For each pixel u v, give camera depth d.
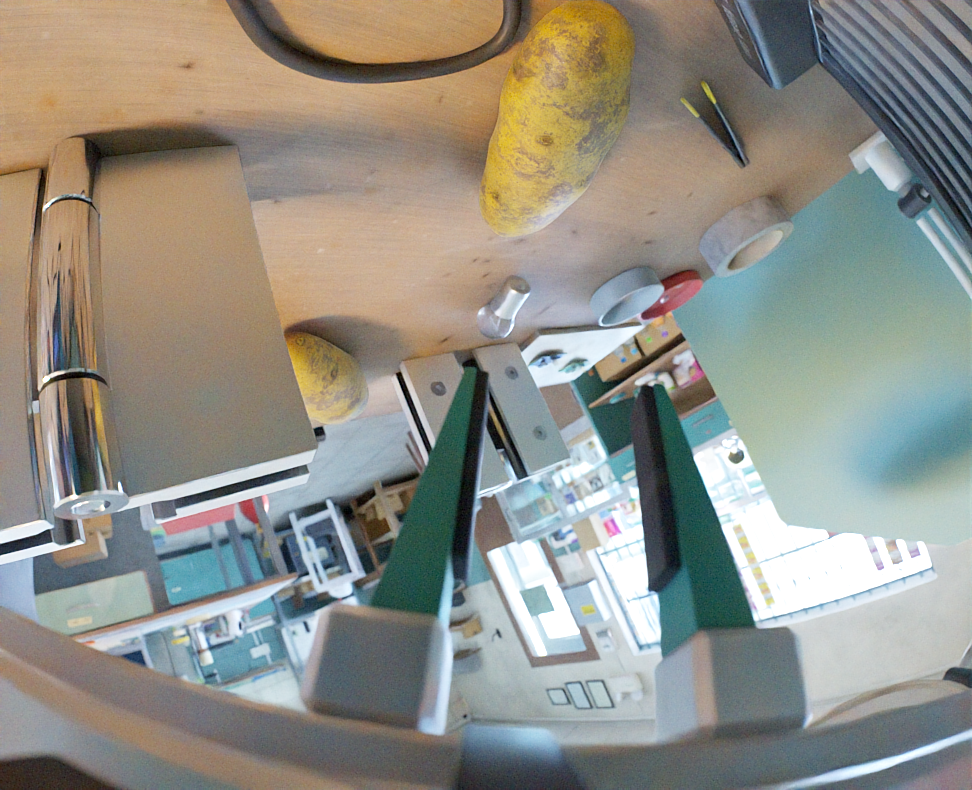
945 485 0.349
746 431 0.497
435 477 0.061
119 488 0.079
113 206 0.105
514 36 0.129
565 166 0.156
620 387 2.542
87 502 0.075
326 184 0.164
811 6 0.112
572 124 0.140
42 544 0.082
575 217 0.255
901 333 0.370
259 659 4.121
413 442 3.316
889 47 0.091
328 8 0.104
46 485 0.078
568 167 0.157
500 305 0.290
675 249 0.348
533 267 0.289
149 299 0.100
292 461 0.104
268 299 0.114
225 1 0.089
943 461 0.350
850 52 0.114
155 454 0.088
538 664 4.090
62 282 0.084
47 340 0.079
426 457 0.334
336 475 3.616
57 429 0.074
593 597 3.431
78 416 0.076
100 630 1.131
